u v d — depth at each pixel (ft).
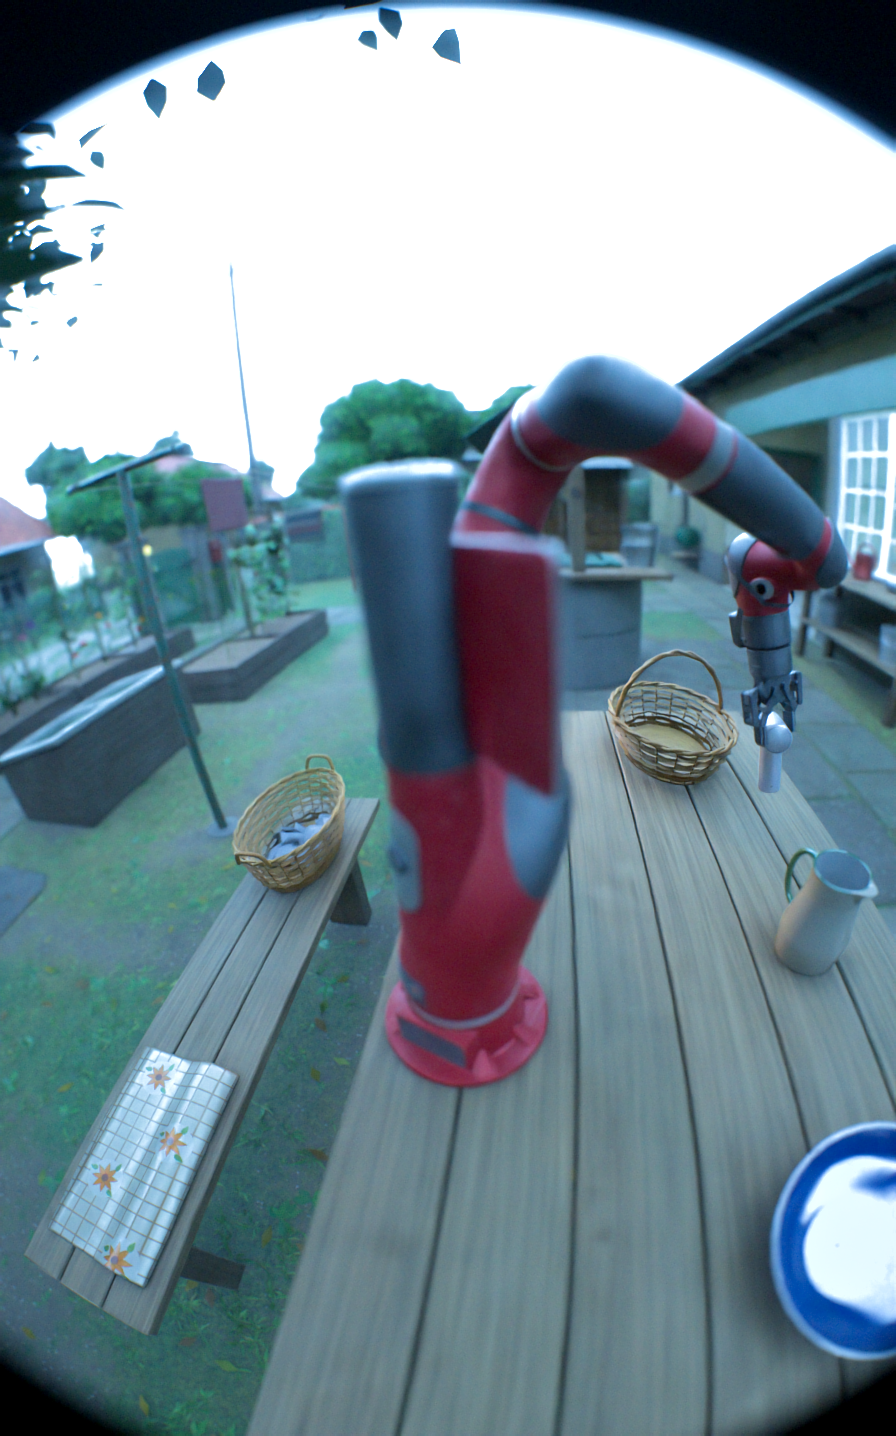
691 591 20.558
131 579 16.637
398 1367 0.769
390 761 1.272
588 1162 1.346
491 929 1.415
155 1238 1.586
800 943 1.798
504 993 1.622
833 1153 1.048
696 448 1.300
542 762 1.013
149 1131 2.186
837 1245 0.832
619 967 2.090
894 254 4.209
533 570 0.838
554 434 1.444
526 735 1.021
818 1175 1.036
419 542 0.972
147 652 16.474
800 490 1.475
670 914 2.320
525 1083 1.659
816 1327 0.597
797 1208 0.975
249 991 3.235
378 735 1.935
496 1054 1.754
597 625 10.413
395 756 1.245
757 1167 1.183
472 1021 1.632
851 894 1.596
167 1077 2.541
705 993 1.883
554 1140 1.440
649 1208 1.158
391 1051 1.833
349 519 0.999
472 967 1.474
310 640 16.704
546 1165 1.360
